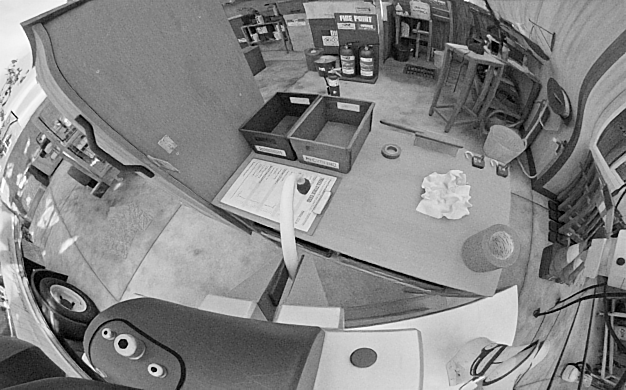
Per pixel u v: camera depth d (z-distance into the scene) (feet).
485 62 2.849
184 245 5.041
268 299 0.291
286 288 4.096
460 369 0.946
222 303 0.246
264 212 2.049
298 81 8.090
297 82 8.054
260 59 8.867
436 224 1.676
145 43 0.916
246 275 4.382
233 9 9.209
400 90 6.727
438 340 1.330
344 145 2.297
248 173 2.342
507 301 1.293
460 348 1.200
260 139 2.488
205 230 5.157
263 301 0.274
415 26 7.062
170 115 1.433
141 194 6.351
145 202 6.114
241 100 2.016
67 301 3.534
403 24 6.898
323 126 2.483
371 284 3.826
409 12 6.140
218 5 1.110
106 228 5.936
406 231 1.706
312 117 2.134
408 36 7.163
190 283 4.480
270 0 8.035
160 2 0.691
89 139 1.002
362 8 5.536
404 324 1.503
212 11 1.122
